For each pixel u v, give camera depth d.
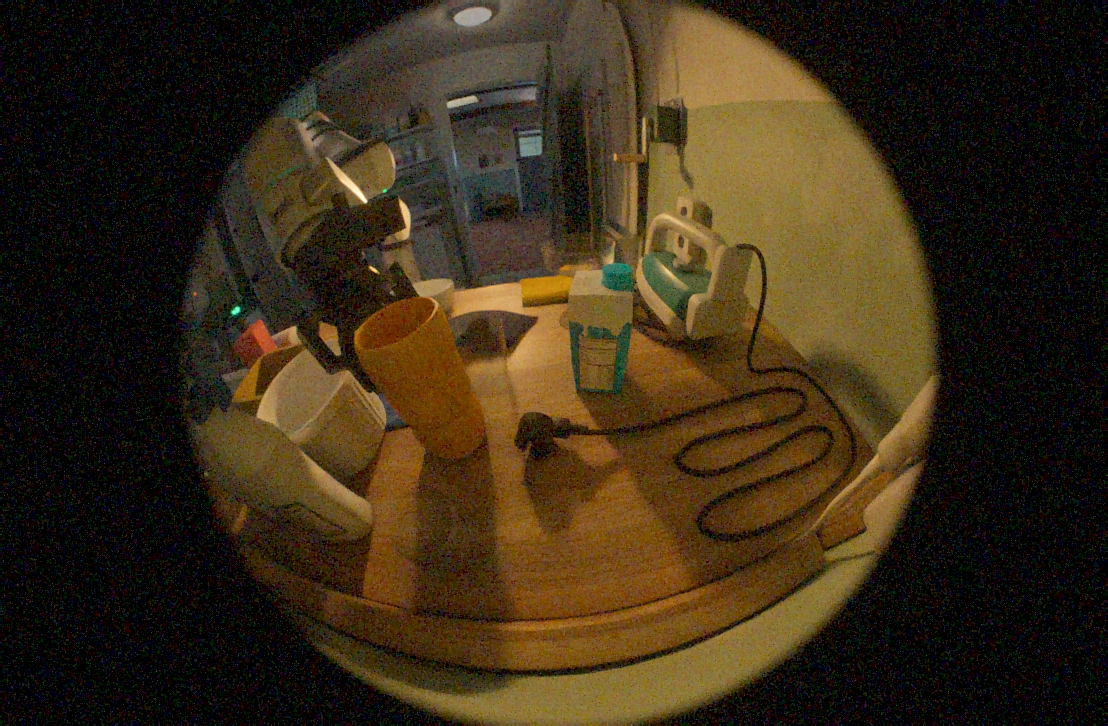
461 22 0.694
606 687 0.062
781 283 0.369
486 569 0.181
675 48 0.344
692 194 0.583
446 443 0.240
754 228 0.404
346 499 0.180
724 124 0.361
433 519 0.216
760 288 0.430
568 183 2.243
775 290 0.389
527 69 1.442
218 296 1.097
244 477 0.089
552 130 1.336
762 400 0.289
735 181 0.410
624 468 0.250
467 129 4.222
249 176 0.105
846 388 0.248
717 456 0.244
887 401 0.169
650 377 0.341
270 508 0.117
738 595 0.107
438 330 0.192
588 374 0.304
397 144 1.713
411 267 0.777
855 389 0.230
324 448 0.202
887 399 0.169
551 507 0.226
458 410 0.232
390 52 0.820
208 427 0.070
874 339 0.192
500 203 5.192
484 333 0.433
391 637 0.093
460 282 2.541
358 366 0.206
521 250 3.498
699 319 0.313
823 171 0.199
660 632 0.101
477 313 0.492
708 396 0.307
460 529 0.210
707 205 0.537
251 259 1.402
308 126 0.227
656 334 0.409
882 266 0.157
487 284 2.728
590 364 0.292
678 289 0.348
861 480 0.070
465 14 0.621
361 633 0.088
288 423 0.238
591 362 0.290
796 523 0.165
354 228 0.141
